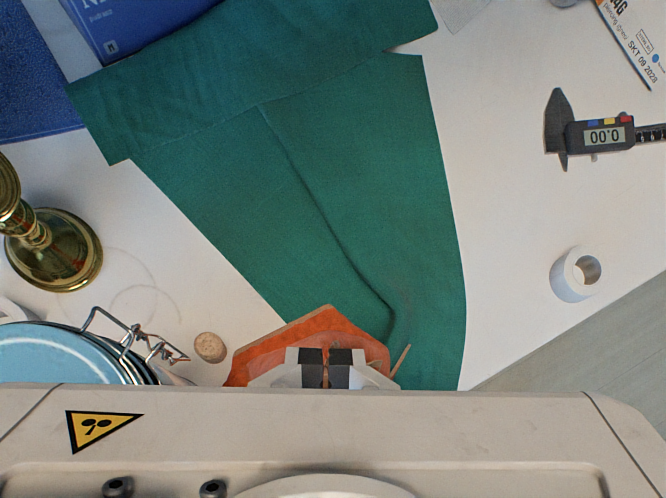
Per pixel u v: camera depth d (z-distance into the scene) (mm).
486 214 450
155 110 396
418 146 437
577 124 451
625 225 475
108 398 138
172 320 400
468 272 446
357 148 422
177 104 400
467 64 447
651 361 1500
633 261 476
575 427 143
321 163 412
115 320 200
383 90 424
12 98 379
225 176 407
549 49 461
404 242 431
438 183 440
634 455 133
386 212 421
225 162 407
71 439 123
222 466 121
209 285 405
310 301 418
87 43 389
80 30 379
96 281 390
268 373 173
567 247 464
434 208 440
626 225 475
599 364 1469
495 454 130
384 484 101
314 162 410
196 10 396
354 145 422
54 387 141
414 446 130
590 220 468
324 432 133
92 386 144
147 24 384
